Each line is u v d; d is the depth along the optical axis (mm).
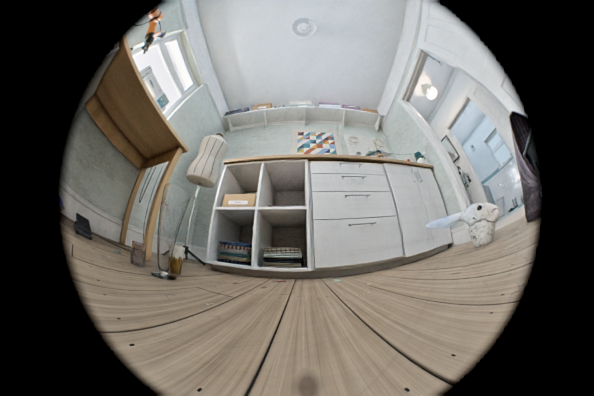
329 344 113
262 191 1055
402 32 533
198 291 272
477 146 1503
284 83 1752
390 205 917
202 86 1191
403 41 654
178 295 191
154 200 481
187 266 648
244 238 1340
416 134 1260
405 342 70
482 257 151
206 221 1448
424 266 474
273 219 1151
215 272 696
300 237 1343
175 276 338
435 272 304
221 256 840
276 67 1472
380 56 1106
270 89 1838
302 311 248
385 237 822
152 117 380
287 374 58
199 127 1398
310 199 968
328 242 828
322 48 1172
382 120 1960
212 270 753
